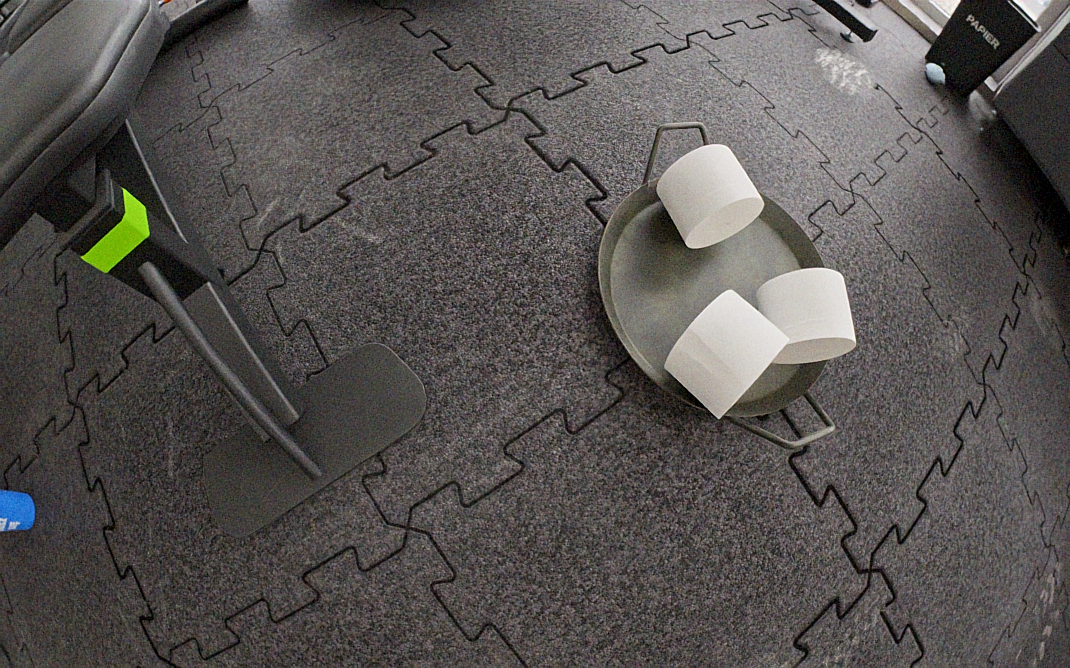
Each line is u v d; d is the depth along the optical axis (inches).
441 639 18.62
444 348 23.14
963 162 29.71
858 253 25.41
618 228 24.88
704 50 31.44
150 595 18.25
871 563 19.18
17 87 7.24
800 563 19.50
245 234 25.42
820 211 26.35
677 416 22.10
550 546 20.15
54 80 7.03
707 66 30.69
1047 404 21.71
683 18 33.03
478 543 20.18
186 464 20.89
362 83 29.56
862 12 37.82
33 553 17.95
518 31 31.49
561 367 22.87
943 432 21.45
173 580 18.71
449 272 24.48
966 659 16.03
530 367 22.86
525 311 23.79
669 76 29.99
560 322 23.61
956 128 31.50
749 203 20.87
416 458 21.41
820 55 32.79
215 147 28.04
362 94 29.14
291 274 24.48
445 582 19.55
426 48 30.80
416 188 26.26
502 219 25.54
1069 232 28.56
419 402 21.84
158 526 19.65
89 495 19.83
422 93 29.00
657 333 23.38
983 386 22.38
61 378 22.20
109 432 21.21
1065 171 22.22
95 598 17.67
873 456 21.18
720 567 19.65
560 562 19.91
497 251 24.88
